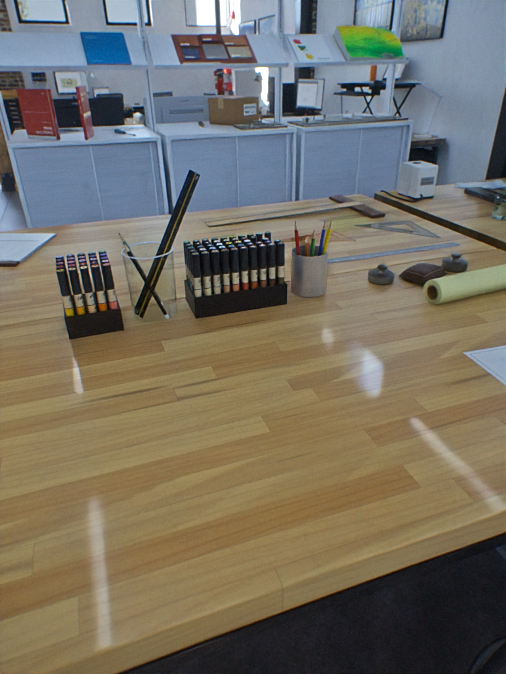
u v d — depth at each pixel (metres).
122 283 1.241
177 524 0.583
